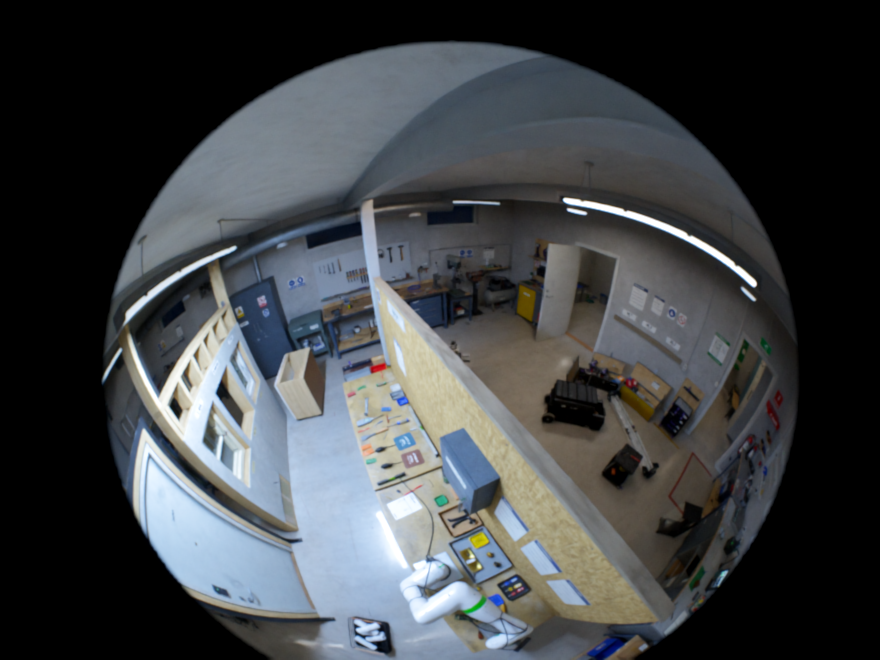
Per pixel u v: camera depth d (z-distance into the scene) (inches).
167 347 91.41
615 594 12.77
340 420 128.35
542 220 163.31
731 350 59.68
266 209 52.34
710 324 72.13
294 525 73.87
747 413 62.65
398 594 58.13
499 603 35.64
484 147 13.89
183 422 34.68
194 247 35.60
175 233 12.07
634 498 80.42
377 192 47.63
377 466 70.04
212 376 54.81
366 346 187.05
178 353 103.92
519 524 33.95
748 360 83.12
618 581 12.93
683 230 18.95
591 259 245.52
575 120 4.79
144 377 15.91
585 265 247.15
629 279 119.58
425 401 65.17
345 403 138.83
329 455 109.71
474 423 37.99
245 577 26.14
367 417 85.87
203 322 112.34
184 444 29.84
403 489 64.10
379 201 137.27
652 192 28.64
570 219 138.94
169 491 17.04
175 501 17.68
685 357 96.81
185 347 107.90
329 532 77.33
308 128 10.53
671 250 79.77
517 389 144.81
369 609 50.25
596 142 6.77
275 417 109.22
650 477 86.70
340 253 150.07
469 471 36.32
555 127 6.58
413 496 62.35
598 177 38.14
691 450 90.55
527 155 34.73
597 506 82.52
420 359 55.24
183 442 29.47
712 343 73.83
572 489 21.59
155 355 80.80
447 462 43.28
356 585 59.02
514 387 146.26
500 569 44.05
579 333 196.96
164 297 56.30
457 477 40.33
